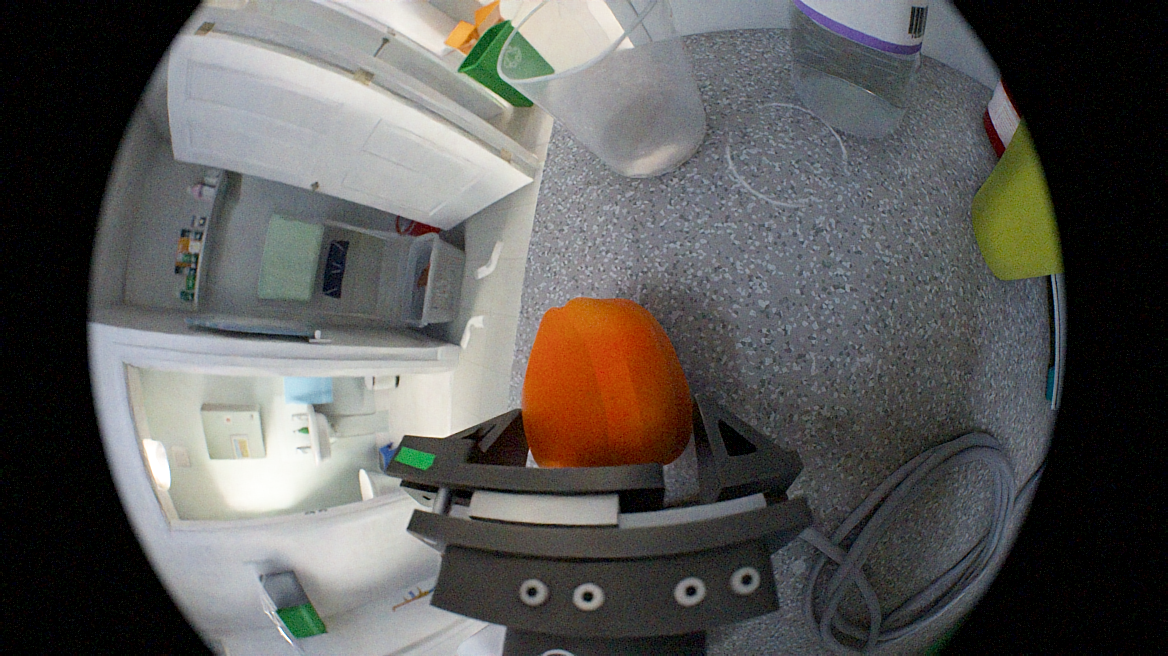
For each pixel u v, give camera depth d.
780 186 0.124
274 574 0.537
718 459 0.086
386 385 2.122
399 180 1.256
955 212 0.057
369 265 1.848
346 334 1.413
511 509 0.064
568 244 0.197
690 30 0.149
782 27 0.110
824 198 0.110
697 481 0.138
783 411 0.118
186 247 0.566
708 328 0.144
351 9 0.958
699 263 0.149
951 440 0.054
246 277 1.047
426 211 1.616
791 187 0.120
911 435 0.074
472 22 1.820
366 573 1.090
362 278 1.814
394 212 1.532
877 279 0.094
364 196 1.290
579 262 0.191
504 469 0.072
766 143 0.127
